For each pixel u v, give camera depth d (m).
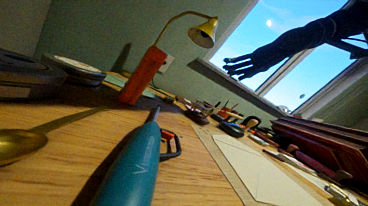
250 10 0.598
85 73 0.154
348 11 0.188
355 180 0.356
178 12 0.475
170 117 0.217
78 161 0.063
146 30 0.483
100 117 0.112
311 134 0.423
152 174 0.059
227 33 0.630
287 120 0.604
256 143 0.379
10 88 0.075
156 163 0.068
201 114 0.317
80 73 0.150
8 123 0.065
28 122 0.072
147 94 0.304
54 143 0.067
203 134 0.208
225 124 0.324
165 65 0.559
